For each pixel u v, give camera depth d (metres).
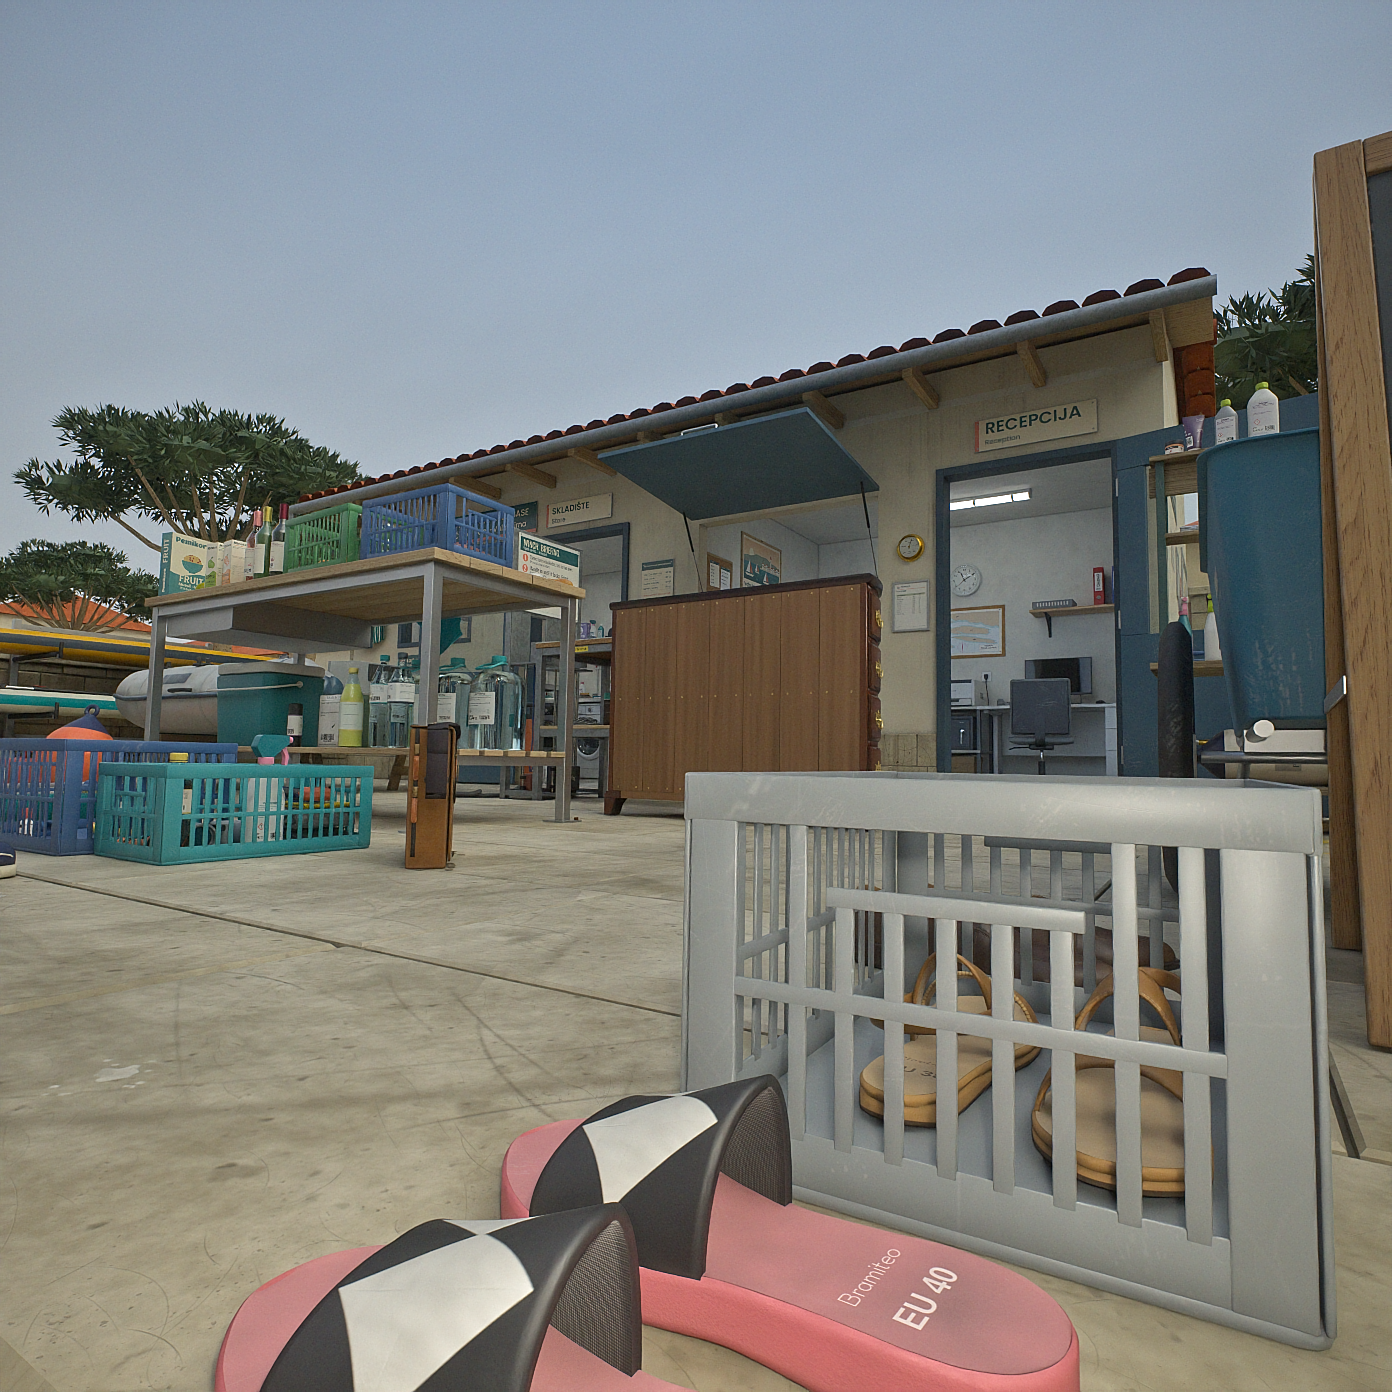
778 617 3.038
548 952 0.983
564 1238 0.244
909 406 5.482
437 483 7.793
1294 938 0.337
